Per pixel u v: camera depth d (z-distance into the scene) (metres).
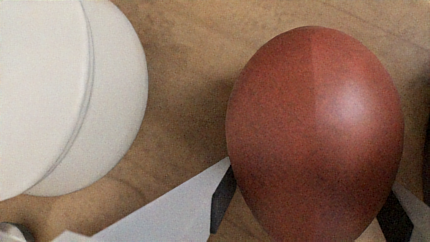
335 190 0.075
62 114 0.083
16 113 0.080
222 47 0.143
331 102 0.074
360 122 0.073
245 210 0.134
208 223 0.087
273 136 0.079
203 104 0.143
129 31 0.114
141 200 0.146
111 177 0.151
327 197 0.076
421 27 0.123
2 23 0.081
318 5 0.134
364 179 0.075
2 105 0.079
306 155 0.075
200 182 0.093
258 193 0.087
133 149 0.149
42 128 0.082
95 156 0.105
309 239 0.084
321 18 0.133
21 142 0.082
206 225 0.085
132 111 0.110
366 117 0.073
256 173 0.085
